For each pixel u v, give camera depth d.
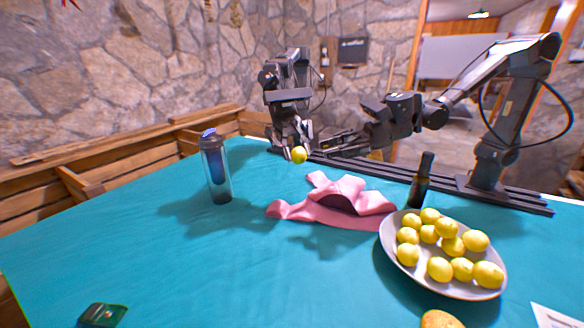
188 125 1.575
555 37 0.451
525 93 0.528
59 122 1.137
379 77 2.292
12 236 0.567
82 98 1.194
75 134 1.200
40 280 0.450
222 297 0.409
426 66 3.592
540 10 4.212
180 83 1.654
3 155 1.001
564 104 0.471
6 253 0.516
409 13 1.952
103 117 1.290
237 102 2.202
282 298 0.405
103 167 1.273
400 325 0.360
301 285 0.427
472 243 0.435
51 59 1.067
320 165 0.890
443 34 7.710
